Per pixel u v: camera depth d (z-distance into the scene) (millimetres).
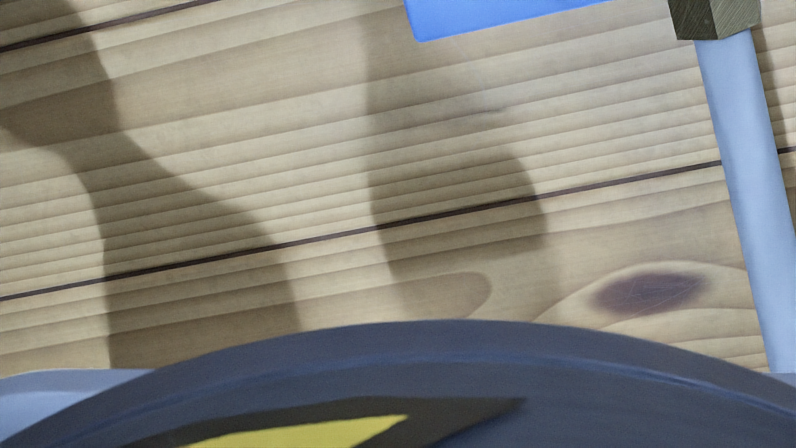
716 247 587
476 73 574
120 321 649
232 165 608
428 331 51
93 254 637
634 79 564
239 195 613
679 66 559
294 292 628
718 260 589
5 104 614
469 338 50
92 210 628
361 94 586
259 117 597
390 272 616
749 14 504
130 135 610
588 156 580
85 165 620
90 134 613
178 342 648
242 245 623
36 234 637
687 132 570
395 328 52
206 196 616
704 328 603
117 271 638
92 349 657
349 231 614
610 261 598
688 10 505
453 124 584
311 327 634
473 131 584
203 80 595
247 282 630
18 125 617
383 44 575
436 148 590
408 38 573
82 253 638
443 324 52
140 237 629
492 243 603
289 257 621
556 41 563
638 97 567
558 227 595
